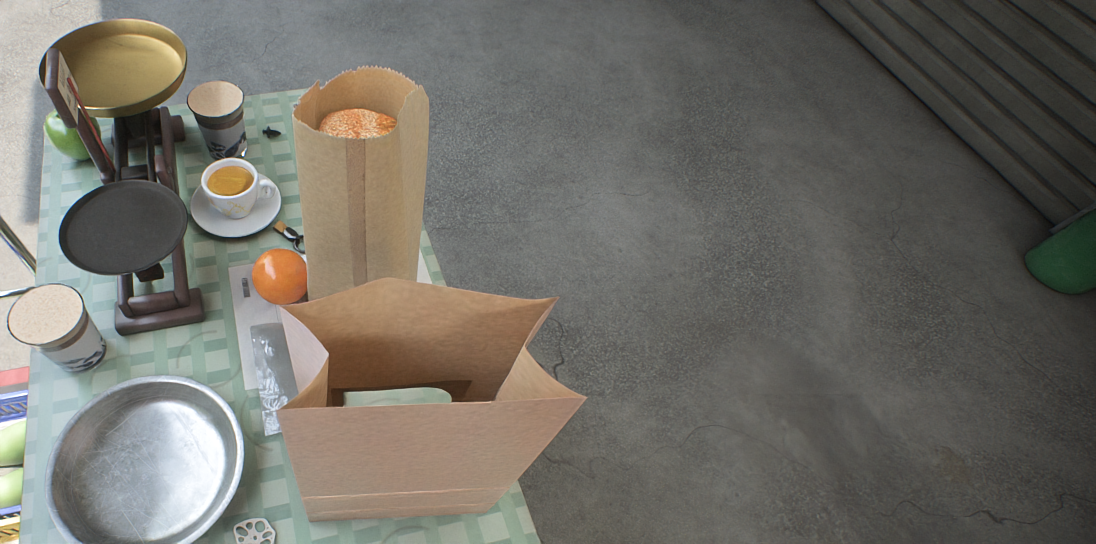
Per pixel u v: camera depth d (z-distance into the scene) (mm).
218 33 2377
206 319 773
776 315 1756
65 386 718
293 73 2263
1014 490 1502
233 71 2258
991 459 1543
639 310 1750
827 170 2081
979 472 1524
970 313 1782
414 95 529
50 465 632
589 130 2149
